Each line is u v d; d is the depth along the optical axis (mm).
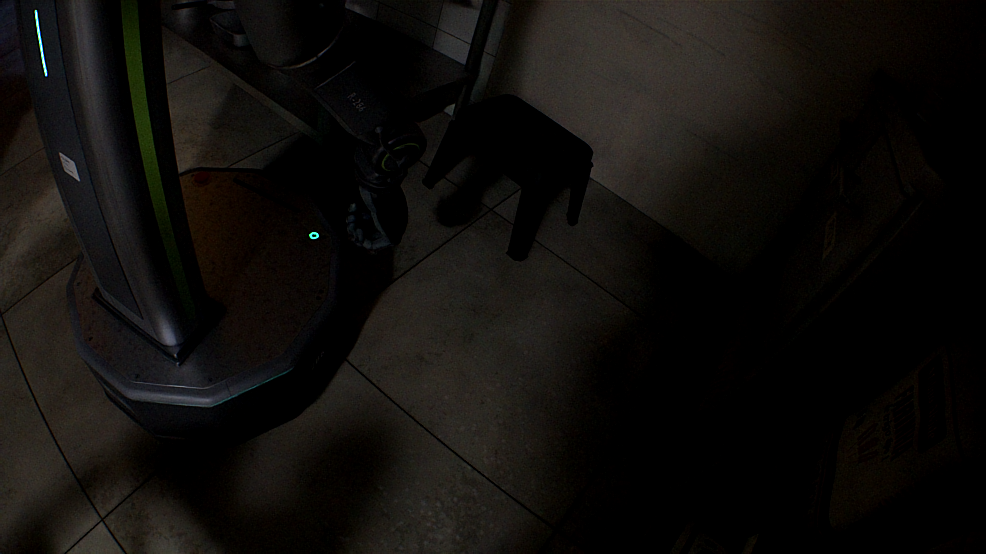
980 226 364
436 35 1646
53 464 721
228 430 797
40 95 390
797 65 1044
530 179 1282
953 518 394
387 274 1280
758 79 1133
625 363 1293
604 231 1609
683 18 1161
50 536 628
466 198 1538
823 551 468
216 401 713
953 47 729
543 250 1479
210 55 1344
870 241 559
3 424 709
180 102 1523
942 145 588
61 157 457
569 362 1252
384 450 993
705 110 1277
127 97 406
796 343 674
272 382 785
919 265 530
